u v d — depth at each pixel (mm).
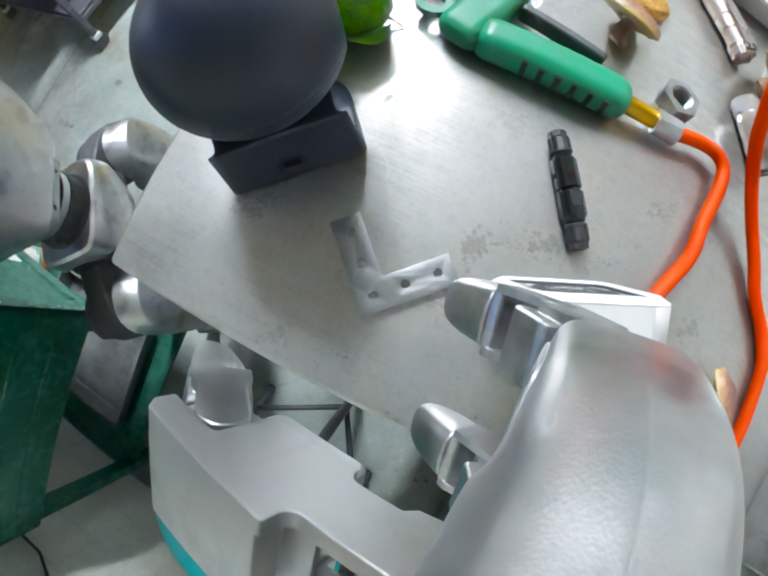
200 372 83
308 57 142
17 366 428
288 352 242
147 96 144
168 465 61
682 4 253
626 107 223
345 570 1082
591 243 240
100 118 1236
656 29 210
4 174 245
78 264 414
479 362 237
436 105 251
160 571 714
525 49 224
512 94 250
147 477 1037
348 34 240
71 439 957
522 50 224
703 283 235
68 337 526
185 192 252
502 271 241
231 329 244
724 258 235
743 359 229
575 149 245
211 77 129
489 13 229
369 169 249
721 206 238
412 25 257
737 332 231
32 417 483
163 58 123
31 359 454
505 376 236
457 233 244
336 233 242
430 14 242
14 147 258
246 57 127
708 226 224
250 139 178
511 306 139
